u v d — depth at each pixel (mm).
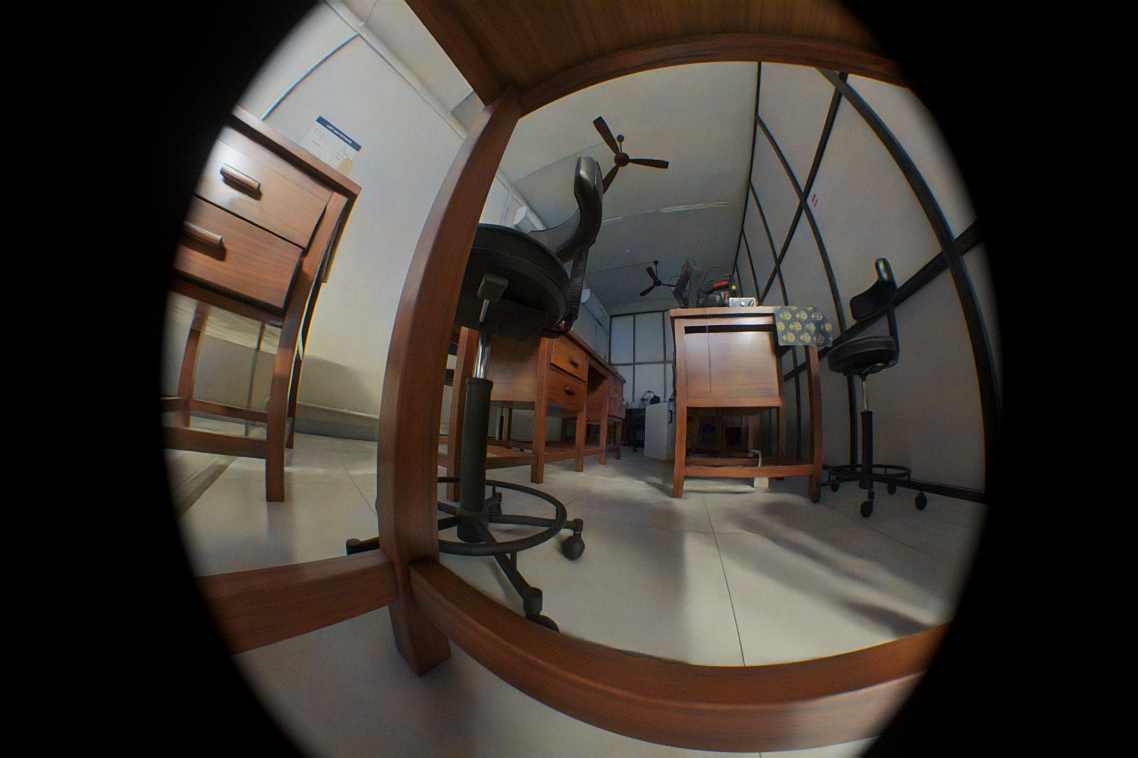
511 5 136
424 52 990
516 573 282
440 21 115
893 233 431
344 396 1287
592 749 97
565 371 1590
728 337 1119
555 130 2263
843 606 164
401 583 151
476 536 403
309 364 1001
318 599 78
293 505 287
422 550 182
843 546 315
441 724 91
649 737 65
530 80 272
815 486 759
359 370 1416
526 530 645
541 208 3650
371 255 1412
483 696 139
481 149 239
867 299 597
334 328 1184
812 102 627
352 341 1345
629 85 1621
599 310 6092
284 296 260
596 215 539
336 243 569
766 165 1726
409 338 186
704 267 4659
